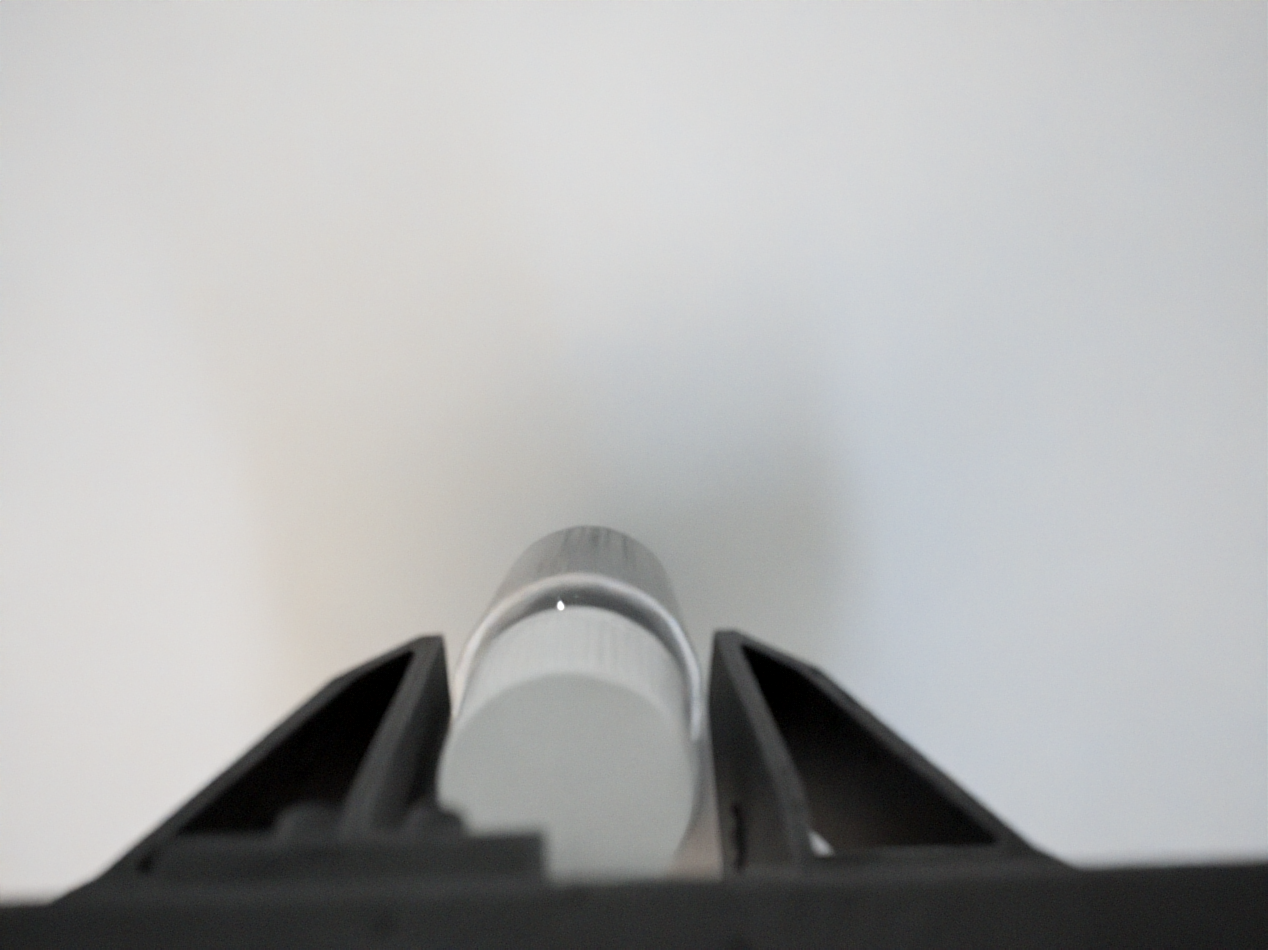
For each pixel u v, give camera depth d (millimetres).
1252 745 183
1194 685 182
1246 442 177
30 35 164
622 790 95
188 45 165
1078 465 177
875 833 103
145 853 83
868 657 179
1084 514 178
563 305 171
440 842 53
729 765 105
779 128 169
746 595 178
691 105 168
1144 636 181
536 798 95
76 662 175
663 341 172
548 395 173
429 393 172
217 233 168
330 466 173
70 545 173
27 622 174
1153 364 175
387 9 165
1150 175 172
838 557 177
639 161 169
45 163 166
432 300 170
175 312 169
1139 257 173
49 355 169
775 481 175
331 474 173
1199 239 173
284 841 53
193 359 170
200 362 170
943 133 170
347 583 175
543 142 168
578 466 174
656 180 169
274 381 171
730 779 104
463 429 173
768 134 169
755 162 169
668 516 176
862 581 178
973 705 181
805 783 111
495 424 173
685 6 166
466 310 171
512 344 171
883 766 98
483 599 176
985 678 181
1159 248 173
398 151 167
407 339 171
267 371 171
